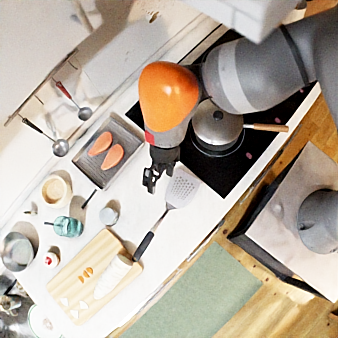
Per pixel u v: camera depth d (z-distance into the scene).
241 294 1.659
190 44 1.190
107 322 0.937
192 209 1.005
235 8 0.218
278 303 1.607
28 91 0.379
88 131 1.145
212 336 1.613
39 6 0.293
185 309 1.684
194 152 1.053
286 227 0.923
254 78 0.414
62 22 0.340
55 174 1.117
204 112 0.980
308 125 1.882
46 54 0.359
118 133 1.121
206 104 0.992
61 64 0.771
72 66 0.803
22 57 0.329
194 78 0.583
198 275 1.733
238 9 0.215
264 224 0.938
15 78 0.343
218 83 0.456
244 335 1.583
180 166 1.052
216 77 0.454
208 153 1.044
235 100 0.458
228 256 1.737
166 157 0.705
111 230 1.026
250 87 0.424
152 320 1.692
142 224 1.016
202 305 1.676
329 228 0.727
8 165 0.914
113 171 1.082
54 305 0.977
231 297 1.664
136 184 1.058
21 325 1.149
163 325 1.673
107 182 1.057
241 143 1.036
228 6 0.219
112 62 0.995
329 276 0.849
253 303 1.634
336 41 0.290
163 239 0.992
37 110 0.865
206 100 1.003
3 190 0.971
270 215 0.942
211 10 0.240
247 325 1.599
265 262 1.494
